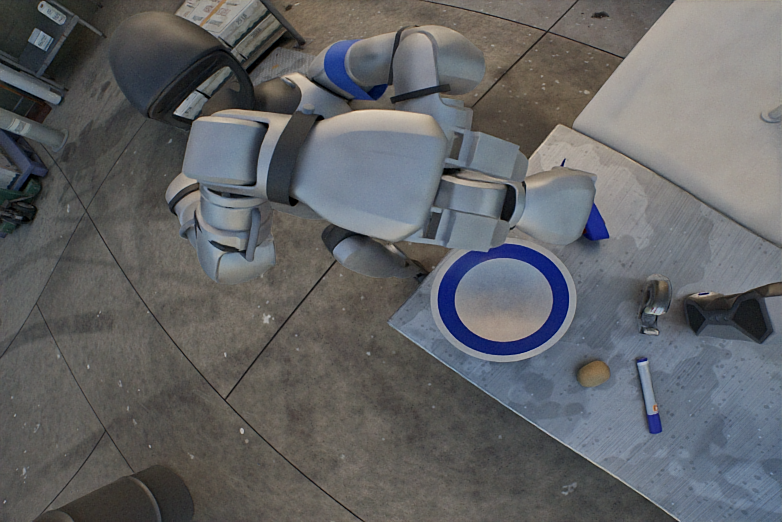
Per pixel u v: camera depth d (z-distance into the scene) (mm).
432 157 197
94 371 2115
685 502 422
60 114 3036
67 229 2532
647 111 563
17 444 2303
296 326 1638
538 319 508
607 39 1407
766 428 409
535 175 336
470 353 498
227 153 187
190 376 1797
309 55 1820
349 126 191
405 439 1409
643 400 471
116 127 2549
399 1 1823
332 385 1541
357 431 1474
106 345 2095
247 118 190
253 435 1623
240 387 1684
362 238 846
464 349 501
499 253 524
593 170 550
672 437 445
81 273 2334
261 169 190
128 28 244
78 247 2411
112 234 2246
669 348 472
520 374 537
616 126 575
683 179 526
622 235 522
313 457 1513
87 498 1398
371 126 191
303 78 420
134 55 242
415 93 280
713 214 477
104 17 3111
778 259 436
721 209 499
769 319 277
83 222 2444
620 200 530
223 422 1689
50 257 2571
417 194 202
